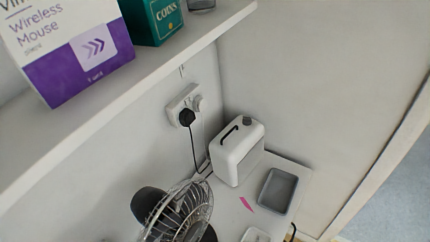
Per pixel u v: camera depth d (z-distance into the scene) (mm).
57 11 248
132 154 626
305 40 615
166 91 662
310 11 556
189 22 466
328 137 792
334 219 1088
